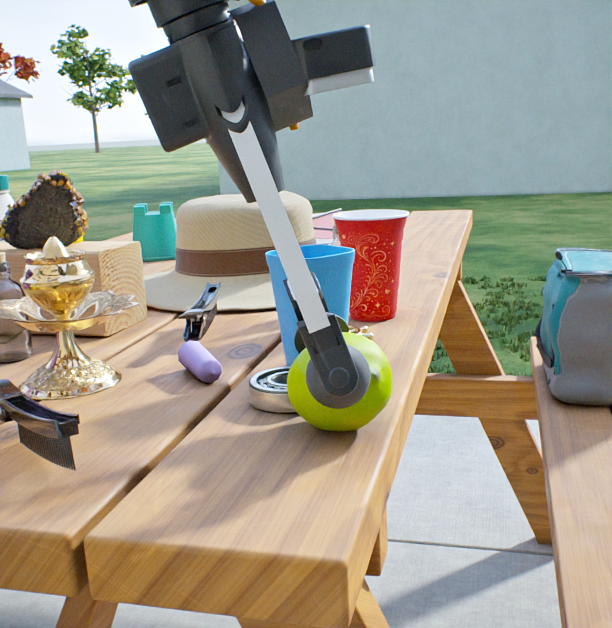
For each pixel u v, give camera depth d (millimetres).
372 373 475
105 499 430
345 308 622
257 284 928
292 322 614
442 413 1667
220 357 691
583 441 1199
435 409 1669
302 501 414
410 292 919
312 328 437
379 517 448
